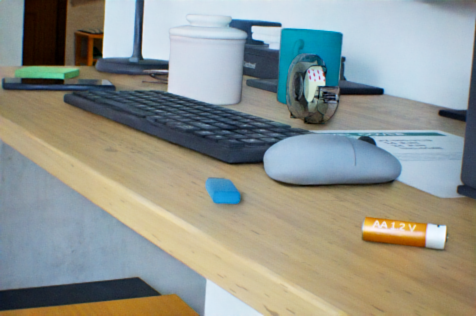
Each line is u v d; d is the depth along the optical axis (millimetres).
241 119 892
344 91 1315
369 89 1337
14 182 1470
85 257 1560
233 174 709
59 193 1514
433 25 1340
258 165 751
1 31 3618
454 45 1303
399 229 528
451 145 918
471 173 649
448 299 441
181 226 556
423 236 524
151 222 596
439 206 643
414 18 1378
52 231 1520
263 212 594
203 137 786
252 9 1803
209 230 542
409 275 477
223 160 745
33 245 1508
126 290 1528
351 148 673
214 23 1111
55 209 1516
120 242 1588
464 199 671
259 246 515
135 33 1449
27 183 1482
